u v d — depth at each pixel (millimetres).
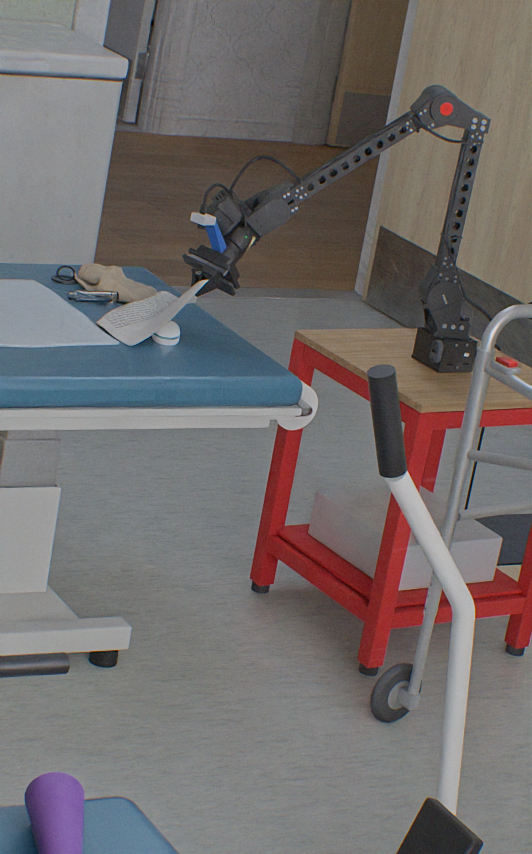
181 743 4166
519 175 6608
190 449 5704
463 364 4665
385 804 4075
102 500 5264
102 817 2825
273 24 9360
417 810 4073
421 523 3062
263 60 9400
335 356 4631
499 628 4951
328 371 4656
